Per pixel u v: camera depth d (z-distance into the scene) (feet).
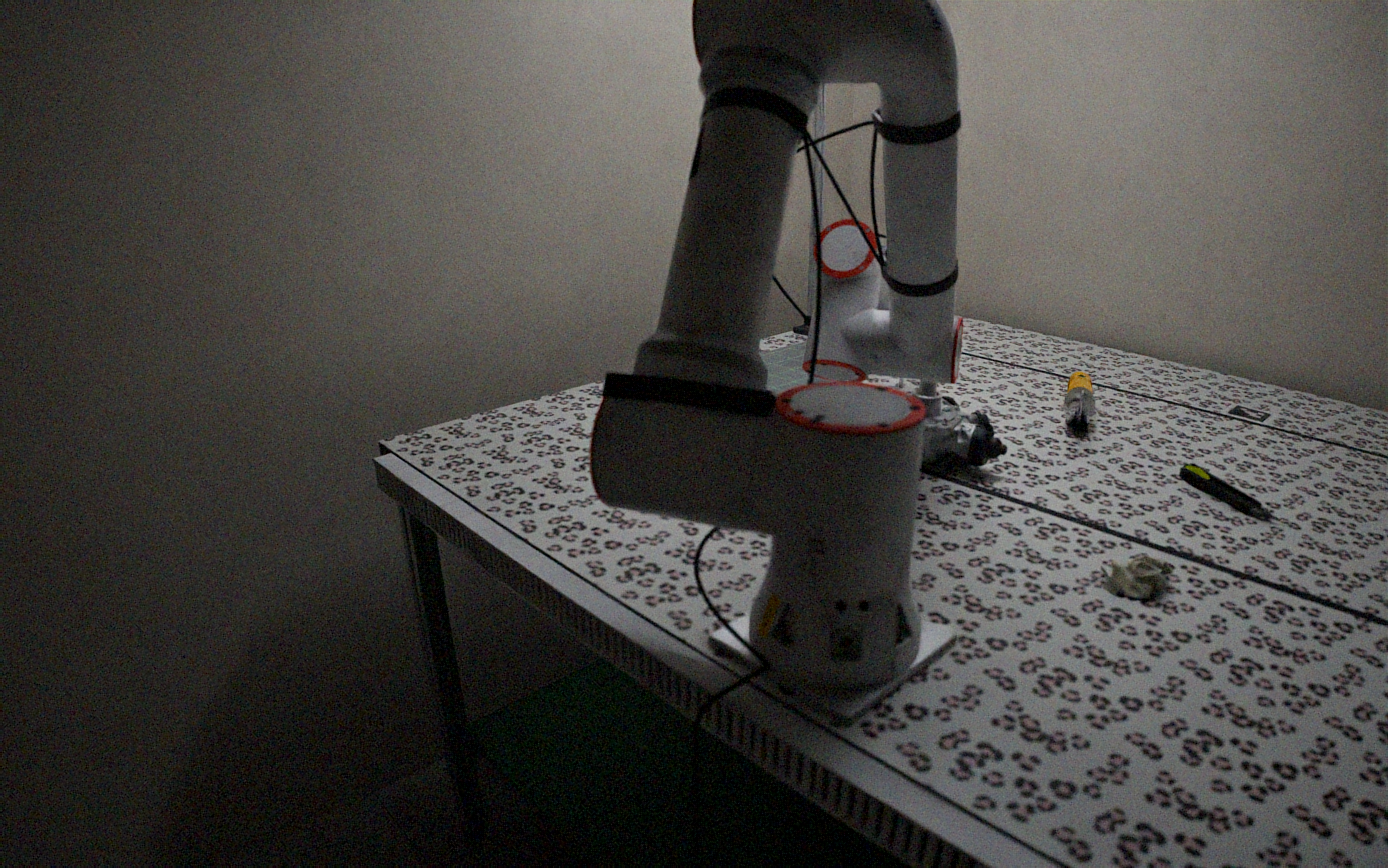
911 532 2.140
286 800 4.657
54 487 3.426
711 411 2.171
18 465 3.294
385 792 5.099
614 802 4.110
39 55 2.955
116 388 3.529
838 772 1.904
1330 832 1.578
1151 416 4.131
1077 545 2.881
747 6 2.372
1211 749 1.869
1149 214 5.095
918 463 2.070
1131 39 4.856
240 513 4.097
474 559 3.136
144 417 3.650
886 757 1.932
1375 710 1.933
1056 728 1.993
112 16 3.102
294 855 4.552
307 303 4.078
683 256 2.331
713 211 2.311
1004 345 5.429
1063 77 5.262
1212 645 2.273
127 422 3.599
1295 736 1.878
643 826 3.957
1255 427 3.965
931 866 1.751
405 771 5.228
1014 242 5.872
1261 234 4.603
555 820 3.987
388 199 4.228
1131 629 2.379
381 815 4.908
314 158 3.902
